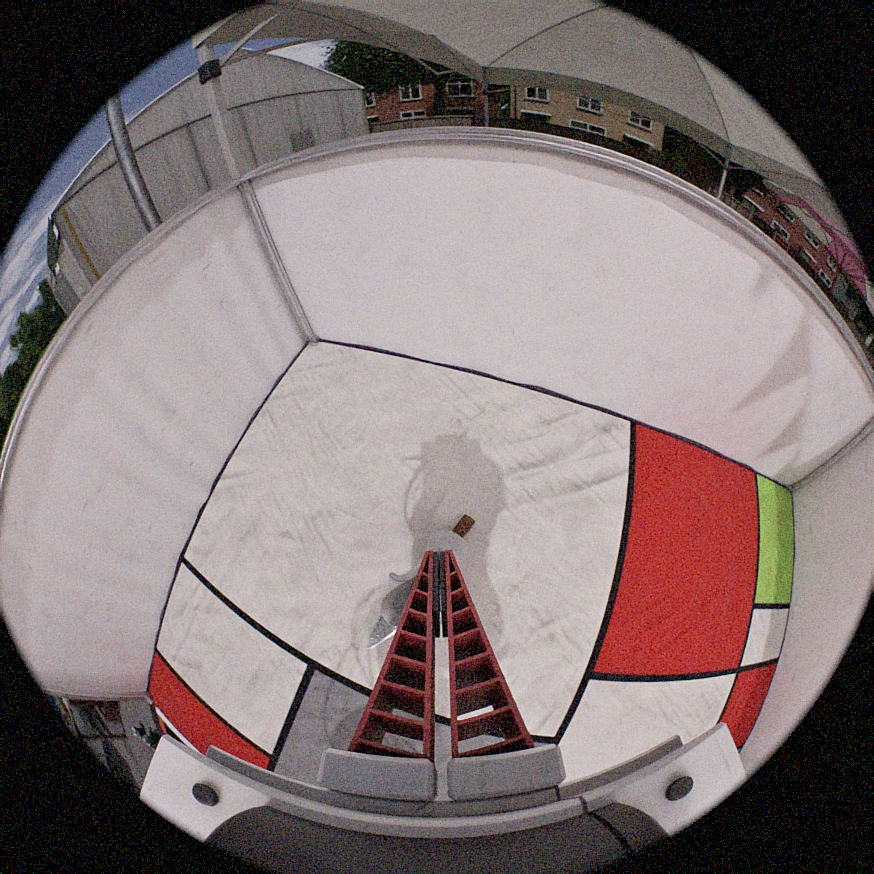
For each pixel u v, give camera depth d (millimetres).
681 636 369
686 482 539
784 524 404
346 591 502
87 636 185
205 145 780
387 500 589
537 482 583
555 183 294
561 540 520
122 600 330
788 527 393
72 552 215
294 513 585
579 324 501
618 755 249
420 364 758
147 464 422
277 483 621
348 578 514
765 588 341
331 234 505
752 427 431
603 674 372
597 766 246
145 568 416
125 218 617
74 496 238
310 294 688
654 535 495
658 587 438
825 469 272
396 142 301
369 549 541
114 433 330
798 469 384
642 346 467
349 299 668
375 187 388
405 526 560
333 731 348
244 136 984
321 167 362
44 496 160
